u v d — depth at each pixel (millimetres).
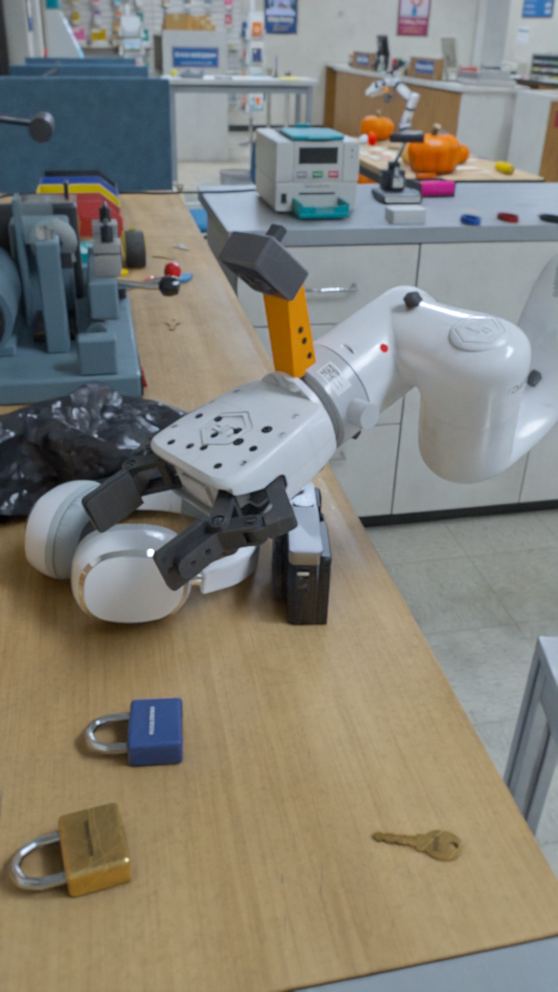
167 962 394
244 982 386
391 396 600
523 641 1983
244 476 515
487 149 7417
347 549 714
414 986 386
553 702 790
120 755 507
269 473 526
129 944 401
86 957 395
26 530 626
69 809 471
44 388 960
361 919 416
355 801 480
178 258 1596
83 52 10783
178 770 498
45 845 439
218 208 2049
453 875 439
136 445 723
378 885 433
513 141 7272
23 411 850
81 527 629
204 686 562
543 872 441
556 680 782
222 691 558
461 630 2015
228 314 1290
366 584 670
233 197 2188
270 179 2021
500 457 612
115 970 390
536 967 395
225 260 521
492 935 409
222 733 525
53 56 4442
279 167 1943
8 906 417
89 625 616
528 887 433
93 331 1005
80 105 2452
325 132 1982
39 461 732
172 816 468
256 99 7620
